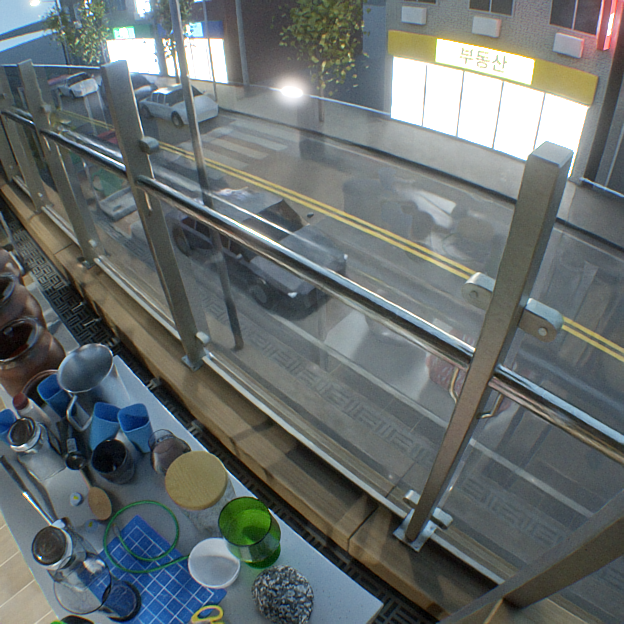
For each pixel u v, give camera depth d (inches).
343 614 24.66
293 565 27.28
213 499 24.01
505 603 10.79
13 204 120.75
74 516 29.38
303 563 27.37
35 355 59.08
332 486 54.84
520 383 24.63
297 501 55.09
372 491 52.34
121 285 83.65
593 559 7.16
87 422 34.20
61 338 80.00
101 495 30.56
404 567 46.46
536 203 17.52
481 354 24.92
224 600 25.40
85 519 29.27
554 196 17.11
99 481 31.77
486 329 23.62
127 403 37.00
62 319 89.76
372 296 30.57
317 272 32.85
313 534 56.52
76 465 31.29
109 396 34.14
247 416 63.16
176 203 42.48
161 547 27.95
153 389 76.17
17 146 99.42
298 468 56.91
